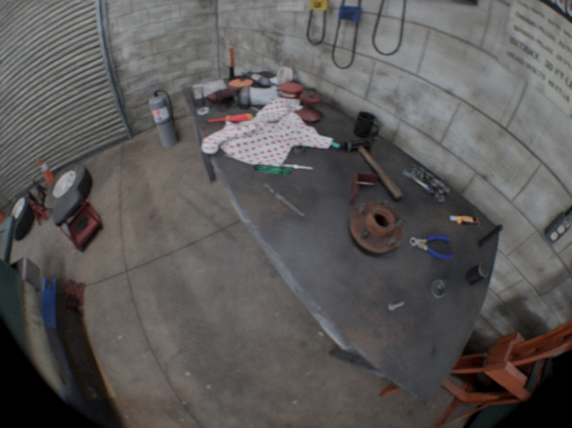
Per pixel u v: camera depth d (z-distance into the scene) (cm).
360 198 56.1
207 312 85.8
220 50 224.8
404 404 33.4
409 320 28.0
